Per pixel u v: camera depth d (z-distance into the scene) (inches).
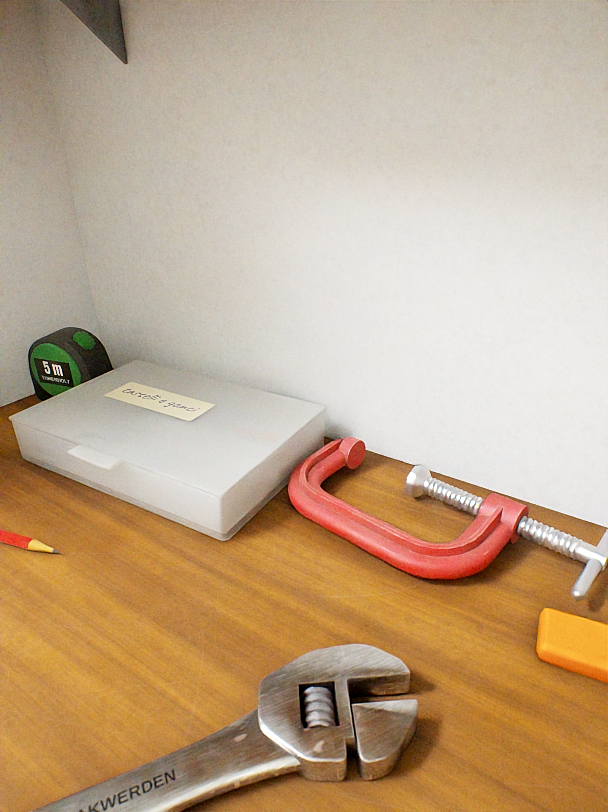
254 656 10.47
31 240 19.56
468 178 12.42
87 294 21.98
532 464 14.27
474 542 11.99
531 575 12.25
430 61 11.92
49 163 19.41
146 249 19.30
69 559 12.89
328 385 17.07
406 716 8.77
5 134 17.98
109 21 15.72
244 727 8.79
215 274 17.92
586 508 13.91
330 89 13.40
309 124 14.06
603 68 10.32
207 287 18.35
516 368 13.51
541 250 12.15
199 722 9.33
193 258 18.19
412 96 12.40
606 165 10.88
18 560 12.88
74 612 11.48
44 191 19.51
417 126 12.60
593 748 8.86
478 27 11.18
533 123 11.30
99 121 18.16
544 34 10.62
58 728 9.26
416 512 14.28
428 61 11.94
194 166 16.67
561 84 10.78
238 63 14.51
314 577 12.28
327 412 17.53
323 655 9.79
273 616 11.32
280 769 8.29
